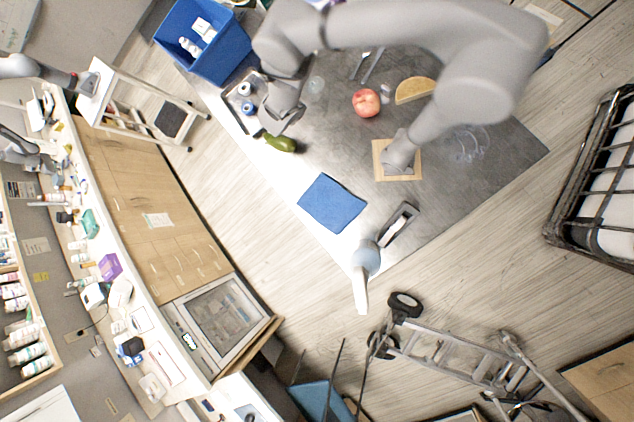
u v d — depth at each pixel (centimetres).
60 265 115.4
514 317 117.2
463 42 12.5
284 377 179.4
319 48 18.9
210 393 113.7
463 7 10.2
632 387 73.9
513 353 95.9
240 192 183.5
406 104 57.2
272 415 98.2
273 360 152.4
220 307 139.7
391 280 145.2
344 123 63.6
